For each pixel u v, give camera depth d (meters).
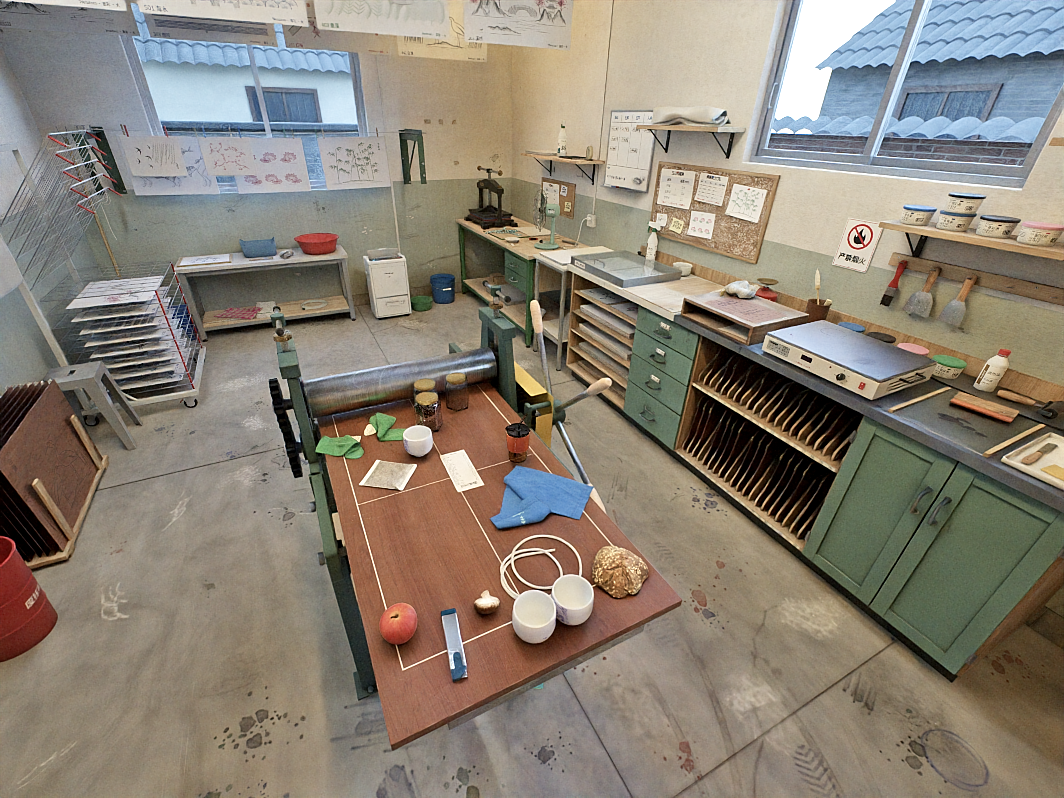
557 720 1.533
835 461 1.859
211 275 4.147
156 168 3.413
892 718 1.558
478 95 4.428
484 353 1.613
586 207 3.869
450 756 1.441
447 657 0.830
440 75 4.216
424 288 5.060
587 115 3.606
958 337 1.861
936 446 1.469
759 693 1.618
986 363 1.712
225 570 2.010
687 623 1.839
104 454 2.670
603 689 1.619
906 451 1.576
